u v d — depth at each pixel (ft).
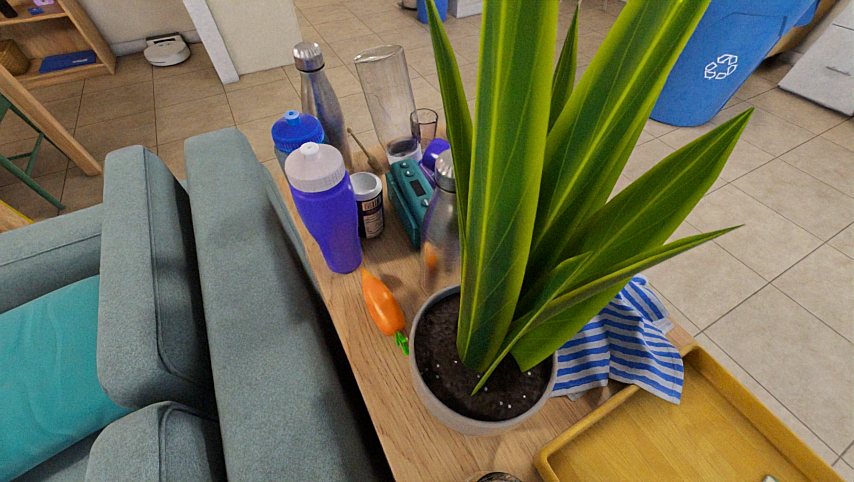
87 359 2.284
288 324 1.604
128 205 1.941
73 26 8.344
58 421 2.085
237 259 1.837
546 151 0.567
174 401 1.571
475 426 0.961
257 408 1.374
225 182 2.224
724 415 1.337
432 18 0.389
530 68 0.252
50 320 2.448
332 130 1.864
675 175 0.495
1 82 4.712
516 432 1.320
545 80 0.255
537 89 0.263
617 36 0.420
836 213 5.500
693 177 0.479
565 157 0.550
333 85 8.134
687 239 0.405
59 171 6.165
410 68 8.681
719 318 4.350
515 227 0.422
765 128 7.001
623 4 11.632
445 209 1.175
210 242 1.910
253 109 7.468
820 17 7.815
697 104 6.600
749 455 1.253
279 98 7.759
